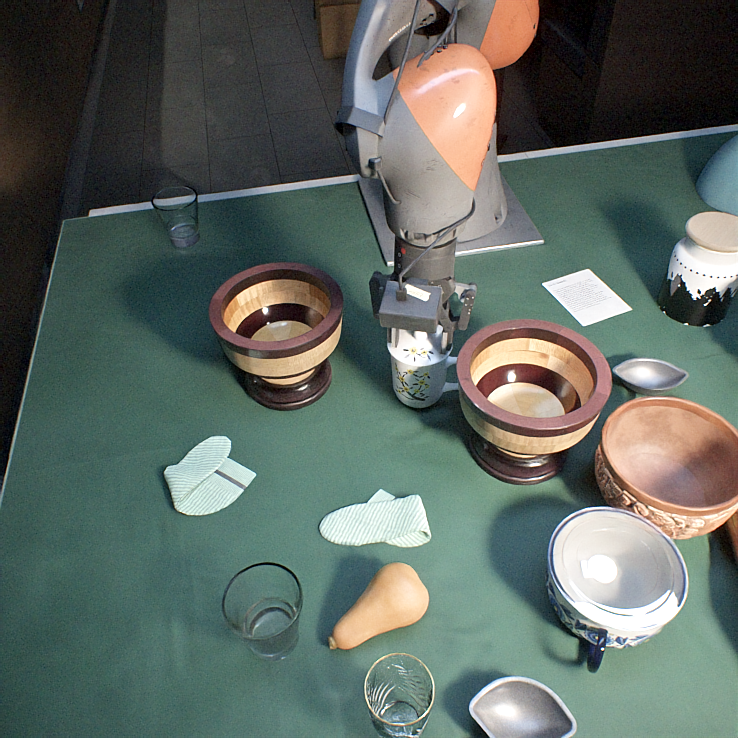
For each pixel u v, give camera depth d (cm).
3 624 80.0
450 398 101.8
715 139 152.2
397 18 70.7
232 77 376.4
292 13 443.2
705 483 86.7
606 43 249.0
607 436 86.4
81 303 120.8
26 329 216.5
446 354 92.5
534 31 106.9
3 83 232.9
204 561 84.6
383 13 69.7
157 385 106.1
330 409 101.2
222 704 72.8
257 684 74.1
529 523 86.5
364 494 90.5
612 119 270.9
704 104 274.2
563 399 90.5
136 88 371.3
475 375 90.2
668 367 100.7
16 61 250.3
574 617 72.2
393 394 102.8
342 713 71.7
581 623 71.9
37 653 77.4
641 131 277.4
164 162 313.2
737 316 111.7
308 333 90.4
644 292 116.8
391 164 72.0
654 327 110.7
